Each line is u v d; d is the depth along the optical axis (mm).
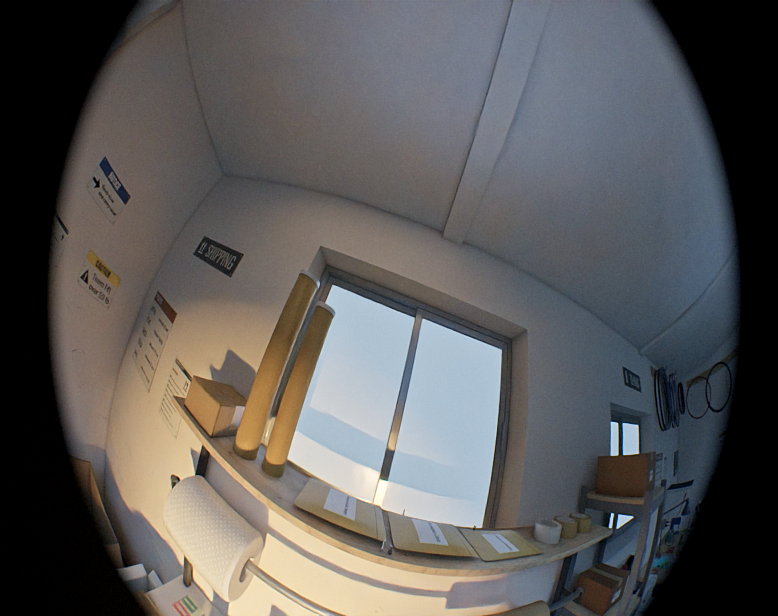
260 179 1039
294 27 413
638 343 822
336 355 839
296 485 390
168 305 611
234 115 710
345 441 700
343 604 319
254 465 353
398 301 961
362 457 683
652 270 476
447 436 719
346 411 749
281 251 820
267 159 916
